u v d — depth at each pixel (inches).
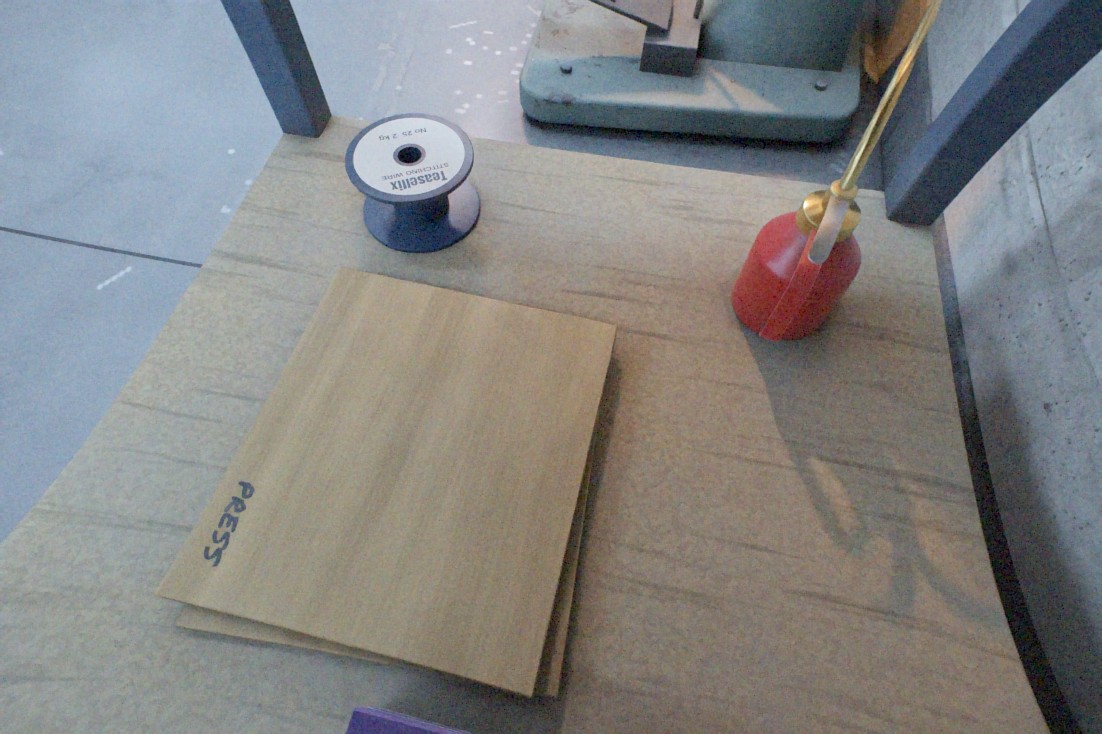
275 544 15.49
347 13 43.60
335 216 22.40
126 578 16.03
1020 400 21.21
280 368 19.16
